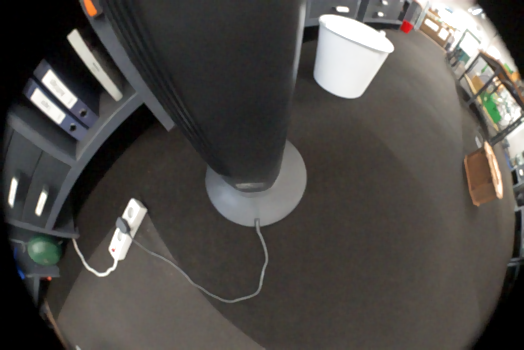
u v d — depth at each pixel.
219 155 0.180
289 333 0.302
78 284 0.262
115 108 0.323
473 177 0.413
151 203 0.439
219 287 0.357
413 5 0.977
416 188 0.449
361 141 0.516
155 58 0.058
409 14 1.221
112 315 0.254
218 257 0.389
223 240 0.406
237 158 0.188
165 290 0.339
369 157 0.494
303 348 0.276
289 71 0.099
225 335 0.296
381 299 0.320
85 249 0.348
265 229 0.418
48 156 0.149
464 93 0.916
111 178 0.475
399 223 0.408
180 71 0.072
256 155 0.189
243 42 0.064
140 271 0.353
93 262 0.331
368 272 0.361
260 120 0.131
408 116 0.586
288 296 0.349
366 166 0.481
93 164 0.502
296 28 0.068
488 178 0.288
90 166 0.499
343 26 0.469
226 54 0.068
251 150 0.174
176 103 0.096
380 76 0.696
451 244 0.348
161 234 0.408
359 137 0.522
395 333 0.250
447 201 0.424
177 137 0.532
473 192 0.403
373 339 0.259
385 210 0.427
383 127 0.550
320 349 0.270
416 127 0.563
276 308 0.336
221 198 0.426
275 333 0.303
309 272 0.373
